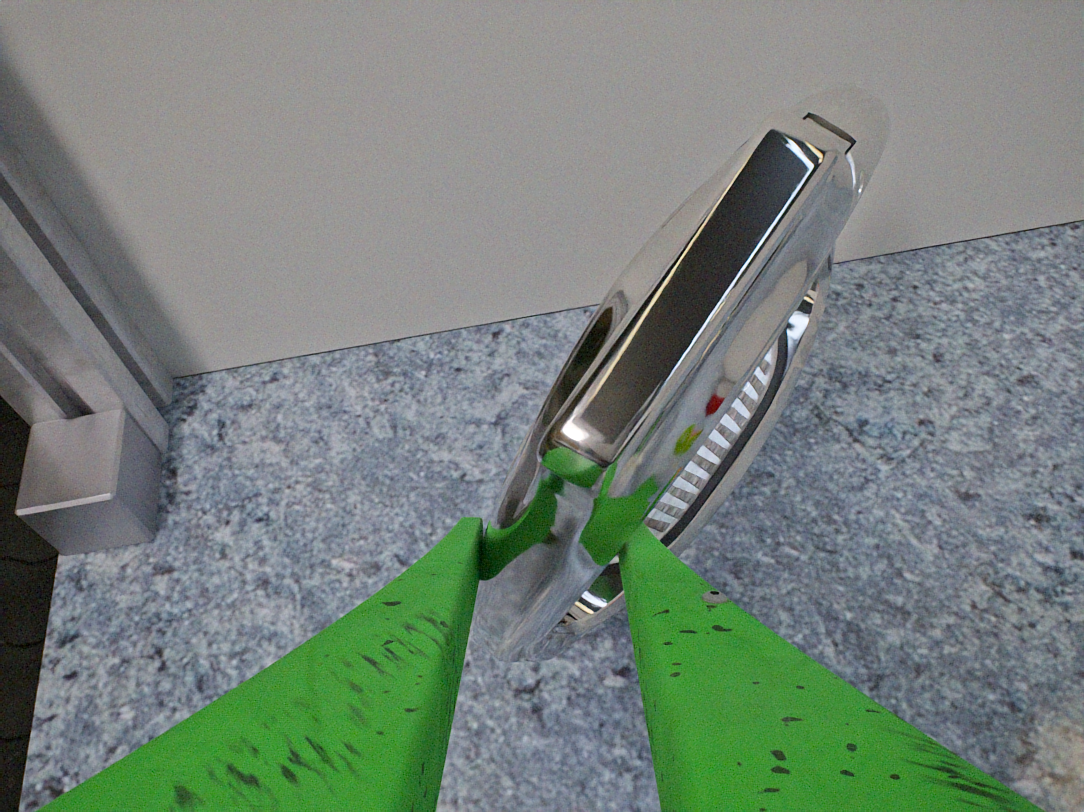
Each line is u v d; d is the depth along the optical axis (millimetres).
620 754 293
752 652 103
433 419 374
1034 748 285
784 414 362
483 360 389
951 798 75
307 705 90
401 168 324
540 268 377
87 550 348
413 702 91
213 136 302
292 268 355
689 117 327
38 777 303
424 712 91
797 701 91
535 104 312
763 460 351
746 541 332
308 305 373
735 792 76
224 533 351
